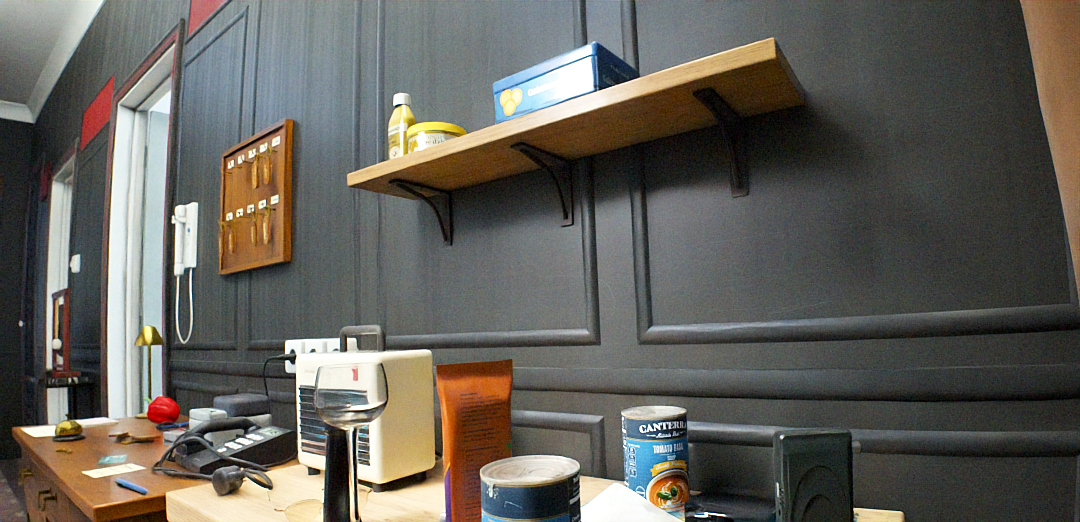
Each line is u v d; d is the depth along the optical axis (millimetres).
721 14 803
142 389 2634
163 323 2007
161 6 2307
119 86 2574
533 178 996
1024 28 578
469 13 1110
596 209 916
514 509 430
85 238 2910
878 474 660
